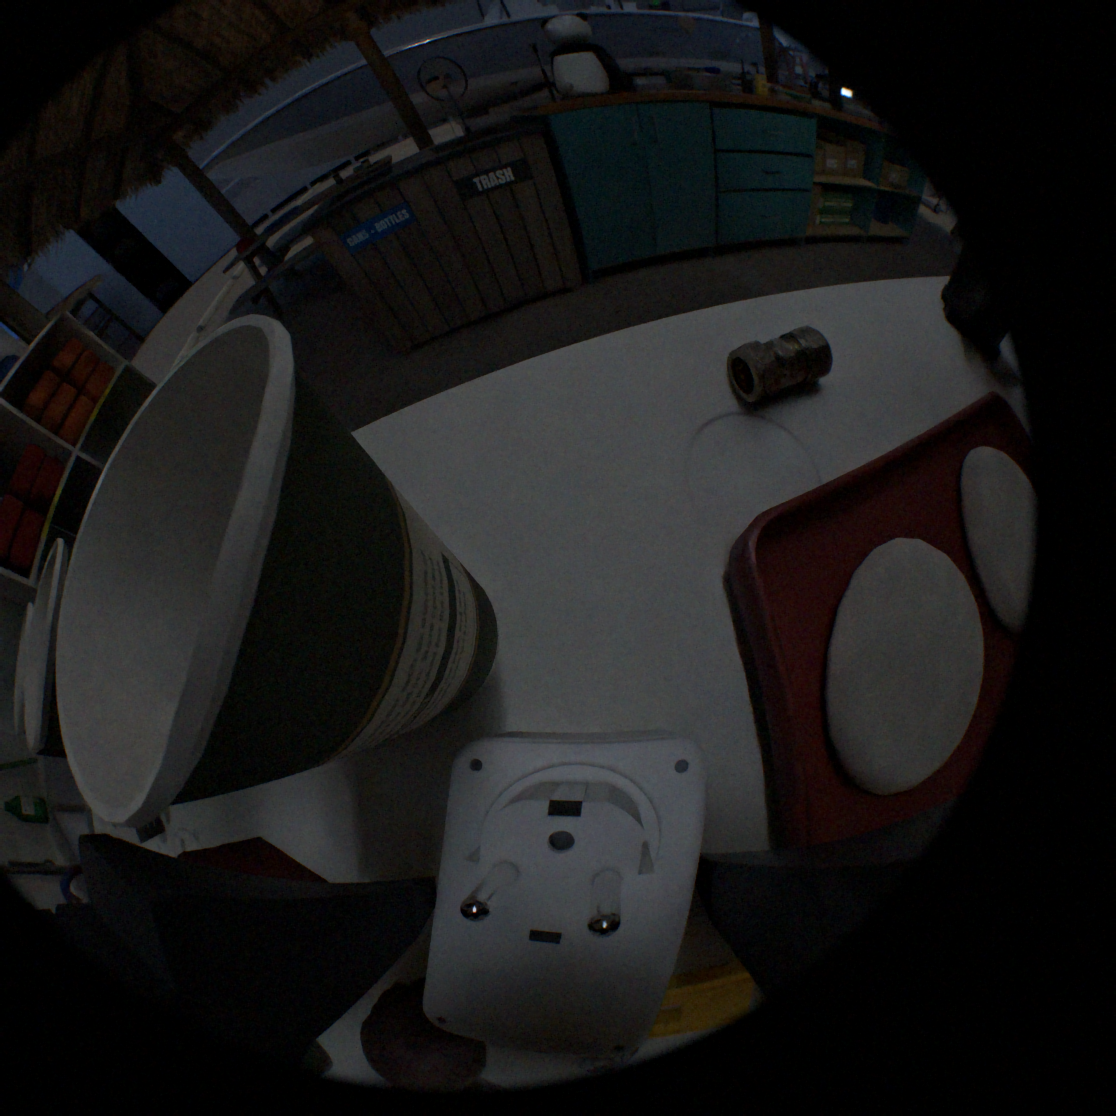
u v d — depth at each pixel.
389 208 1.044
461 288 1.423
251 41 0.915
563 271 1.376
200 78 1.058
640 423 0.133
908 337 0.077
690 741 0.061
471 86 2.663
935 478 0.057
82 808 0.307
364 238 1.137
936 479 0.057
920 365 0.071
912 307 0.076
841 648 0.060
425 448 0.171
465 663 0.084
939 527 0.052
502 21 1.616
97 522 0.059
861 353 0.093
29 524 0.614
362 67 2.159
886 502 0.070
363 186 1.185
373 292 1.373
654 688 0.094
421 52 2.067
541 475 0.142
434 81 1.524
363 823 0.106
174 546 0.079
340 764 0.121
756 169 0.746
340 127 3.074
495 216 1.158
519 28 1.715
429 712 0.076
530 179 0.979
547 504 0.136
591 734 0.085
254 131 2.690
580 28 0.412
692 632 0.096
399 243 1.189
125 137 0.961
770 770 0.064
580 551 0.123
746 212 0.970
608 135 0.784
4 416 0.549
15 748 0.433
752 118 0.523
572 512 0.130
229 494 0.088
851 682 0.053
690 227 1.116
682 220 1.090
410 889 0.053
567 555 0.125
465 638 0.082
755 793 0.063
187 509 0.081
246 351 0.055
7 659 0.564
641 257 1.314
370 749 0.120
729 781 0.070
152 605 0.070
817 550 0.081
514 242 1.239
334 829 0.108
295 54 1.354
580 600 0.116
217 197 2.237
